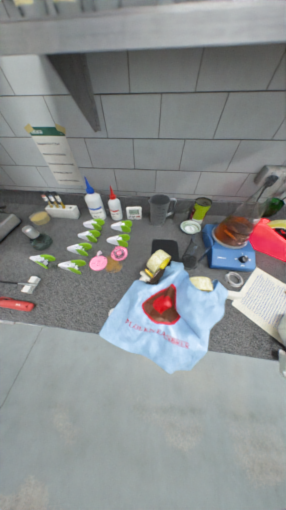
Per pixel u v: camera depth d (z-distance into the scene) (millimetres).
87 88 363
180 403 866
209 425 809
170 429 802
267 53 293
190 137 430
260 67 309
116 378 945
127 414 841
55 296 418
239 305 392
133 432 797
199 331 297
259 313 377
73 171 571
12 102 412
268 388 902
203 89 346
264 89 334
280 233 449
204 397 881
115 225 574
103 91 370
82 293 423
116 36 194
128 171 545
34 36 202
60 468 727
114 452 755
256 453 746
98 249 534
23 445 775
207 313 296
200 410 846
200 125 403
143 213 677
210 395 886
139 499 669
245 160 464
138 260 498
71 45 205
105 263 488
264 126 389
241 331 352
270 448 755
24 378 953
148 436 787
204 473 710
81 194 650
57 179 612
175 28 184
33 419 835
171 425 811
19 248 544
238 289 422
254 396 880
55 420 831
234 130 404
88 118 381
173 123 407
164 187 584
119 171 549
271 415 829
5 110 430
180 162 494
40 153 528
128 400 878
